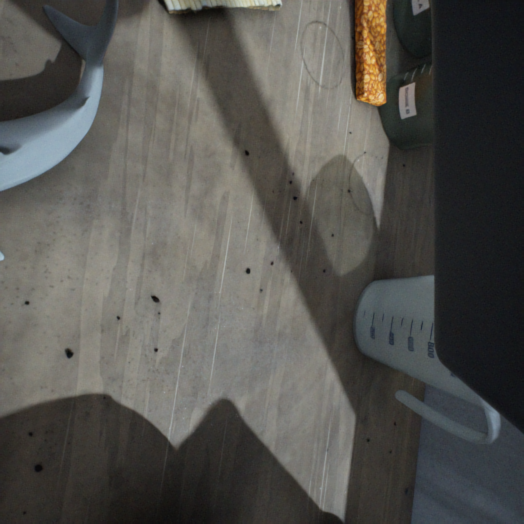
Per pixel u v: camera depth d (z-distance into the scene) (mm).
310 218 340
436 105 91
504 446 424
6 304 192
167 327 252
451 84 85
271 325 314
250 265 297
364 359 406
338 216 367
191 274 262
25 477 201
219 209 275
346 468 392
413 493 492
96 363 222
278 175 313
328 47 348
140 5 231
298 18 321
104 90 219
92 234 218
